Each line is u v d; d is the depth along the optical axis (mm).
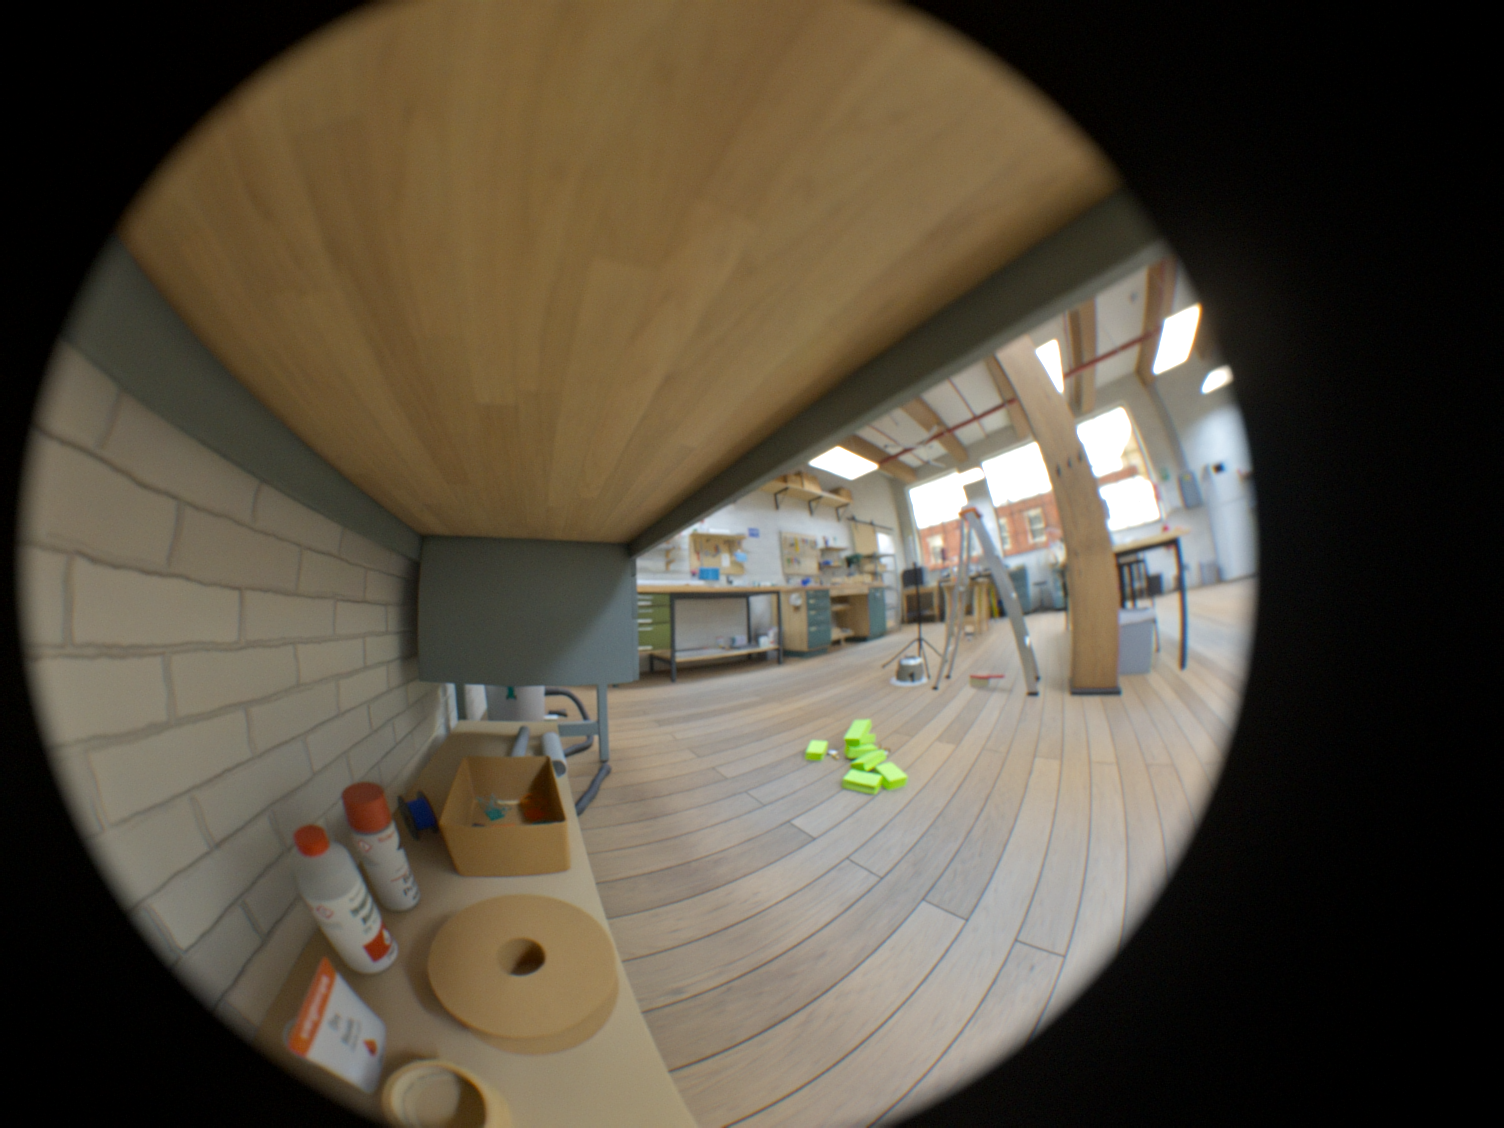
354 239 62
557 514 601
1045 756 298
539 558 785
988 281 59
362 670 453
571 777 994
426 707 782
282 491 204
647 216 95
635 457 383
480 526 654
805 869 416
